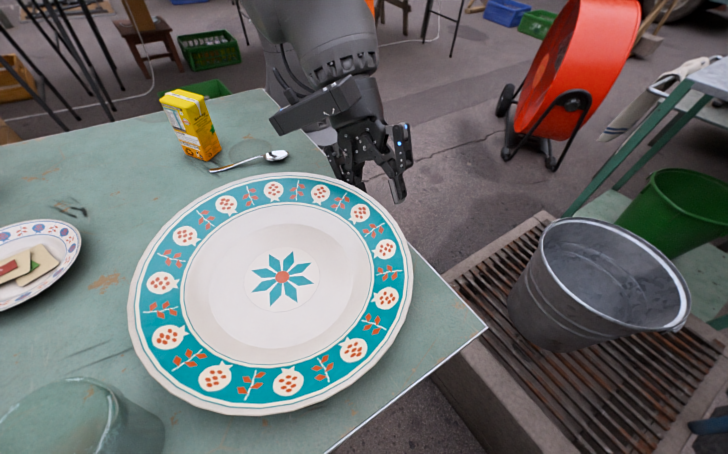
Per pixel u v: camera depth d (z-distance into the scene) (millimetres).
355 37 343
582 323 618
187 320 326
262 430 286
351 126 410
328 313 358
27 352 322
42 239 402
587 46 1299
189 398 262
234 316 350
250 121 624
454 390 891
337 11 330
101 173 504
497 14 3447
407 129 381
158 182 496
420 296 384
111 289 371
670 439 675
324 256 410
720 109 1338
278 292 372
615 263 741
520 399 709
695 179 1093
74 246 386
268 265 396
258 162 540
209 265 388
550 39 1615
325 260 406
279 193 447
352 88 312
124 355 323
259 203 439
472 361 761
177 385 269
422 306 375
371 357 292
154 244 365
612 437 659
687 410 714
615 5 1318
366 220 418
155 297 330
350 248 413
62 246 395
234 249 410
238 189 437
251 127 610
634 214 1105
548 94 1407
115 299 363
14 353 321
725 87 726
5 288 361
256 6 331
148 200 470
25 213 443
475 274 911
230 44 2375
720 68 800
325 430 288
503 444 778
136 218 445
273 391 275
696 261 1157
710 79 753
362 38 348
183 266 367
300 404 262
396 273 361
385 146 411
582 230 744
